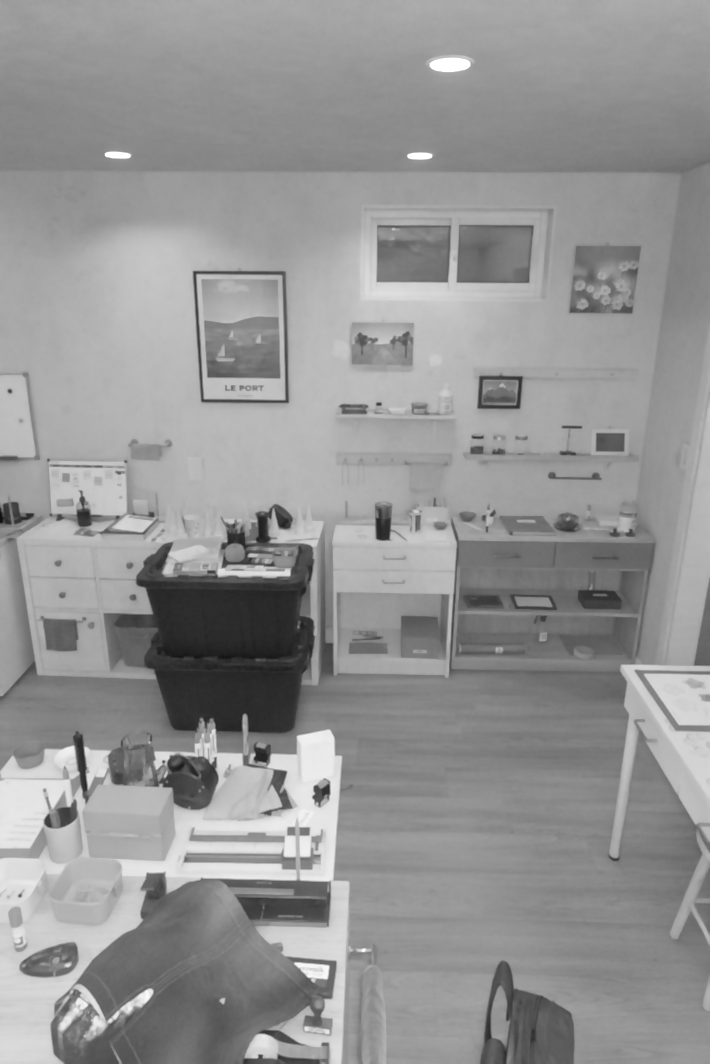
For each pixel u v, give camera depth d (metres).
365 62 1.704
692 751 1.879
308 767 1.739
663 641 3.318
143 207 3.333
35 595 3.522
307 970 1.229
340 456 3.674
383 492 3.745
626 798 2.411
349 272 3.401
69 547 3.428
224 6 1.373
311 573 3.093
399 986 2.040
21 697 3.467
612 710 3.394
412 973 2.079
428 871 2.445
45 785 1.723
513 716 3.340
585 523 3.660
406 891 2.363
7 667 3.497
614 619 3.922
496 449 3.656
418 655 3.654
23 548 3.441
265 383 3.571
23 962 1.246
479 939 2.190
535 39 1.541
